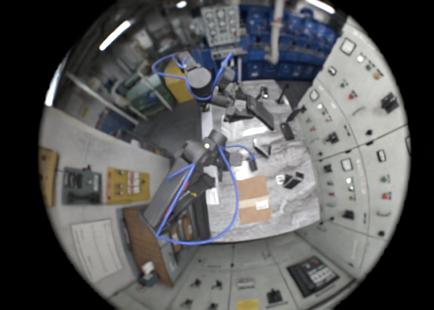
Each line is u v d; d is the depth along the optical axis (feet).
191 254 2.774
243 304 0.753
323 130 1.604
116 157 2.167
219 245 3.522
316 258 1.262
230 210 1.819
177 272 1.704
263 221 1.667
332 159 1.466
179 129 5.826
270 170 1.919
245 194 1.854
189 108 6.202
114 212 1.648
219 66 4.751
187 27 7.729
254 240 3.609
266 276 1.463
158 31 4.312
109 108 4.282
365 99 0.479
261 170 1.947
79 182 0.802
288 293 0.719
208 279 1.646
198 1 1.702
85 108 3.196
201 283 1.480
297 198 1.674
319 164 1.897
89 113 3.689
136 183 2.724
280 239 2.975
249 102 0.857
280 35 2.888
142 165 3.286
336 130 1.250
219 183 1.995
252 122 2.267
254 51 3.725
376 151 0.465
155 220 0.574
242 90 0.935
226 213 1.813
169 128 5.990
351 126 0.887
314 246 1.746
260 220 1.671
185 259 2.336
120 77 6.394
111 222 1.428
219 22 2.080
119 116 5.142
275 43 2.592
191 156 0.690
